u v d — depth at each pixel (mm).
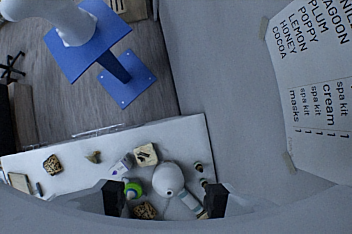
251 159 310
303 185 158
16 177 523
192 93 764
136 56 1451
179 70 980
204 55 463
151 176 598
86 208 58
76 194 57
